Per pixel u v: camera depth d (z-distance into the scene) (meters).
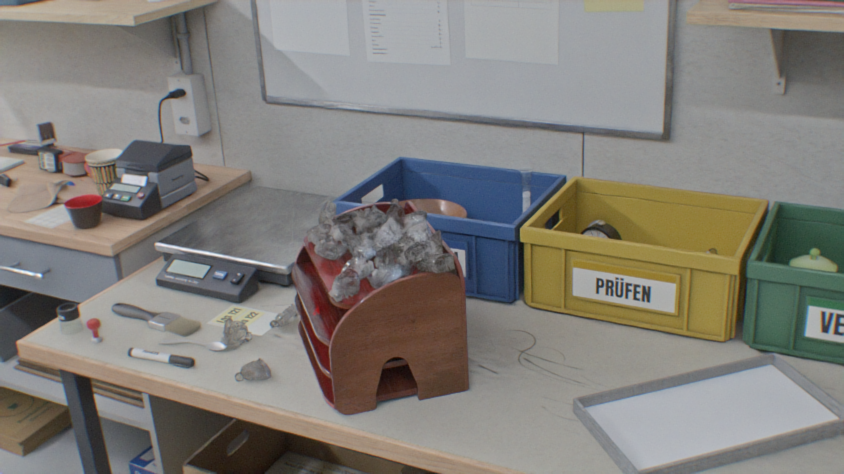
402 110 2.203
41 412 2.951
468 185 2.154
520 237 1.811
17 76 2.768
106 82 2.615
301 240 2.079
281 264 1.971
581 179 2.026
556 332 1.779
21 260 2.269
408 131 2.236
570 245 1.767
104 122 2.676
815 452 1.411
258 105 2.406
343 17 2.184
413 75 2.160
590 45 1.947
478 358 1.709
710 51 1.855
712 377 1.597
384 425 1.534
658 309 1.736
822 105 1.798
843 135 1.801
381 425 1.534
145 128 2.613
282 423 1.588
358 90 2.241
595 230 1.959
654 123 1.949
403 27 2.124
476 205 2.165
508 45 2.028
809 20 1.491
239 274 1.968
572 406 1.556
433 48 2.111
